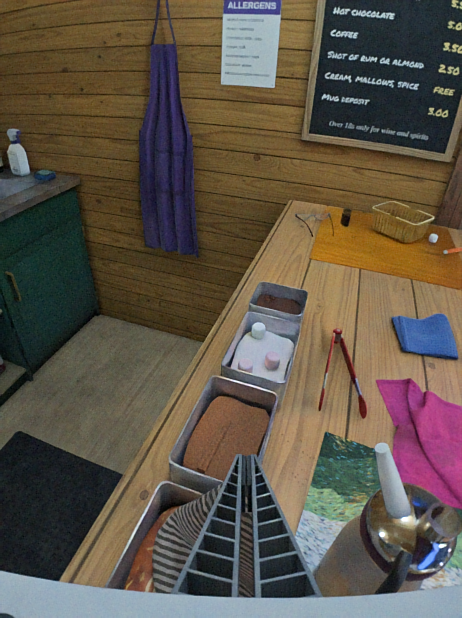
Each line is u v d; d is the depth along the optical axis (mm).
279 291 784
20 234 1523
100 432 1594
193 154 1508
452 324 795
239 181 1505
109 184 1734
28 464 1435
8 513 1258
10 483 1358
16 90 1611
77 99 1540
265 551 115
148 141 1479
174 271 1895
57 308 1864
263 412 540
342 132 1253
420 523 227
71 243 1856
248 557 239
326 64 1149
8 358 1769
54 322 1865
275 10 1116
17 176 1775
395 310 832
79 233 1901
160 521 404
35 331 1743
